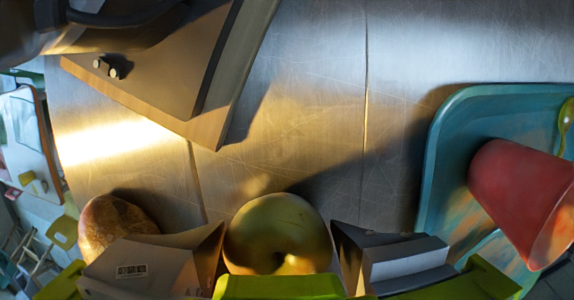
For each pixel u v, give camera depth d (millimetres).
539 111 147
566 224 86
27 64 1040
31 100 590
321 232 124
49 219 1410
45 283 1298
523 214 87
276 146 163
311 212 132
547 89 127
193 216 180
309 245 116
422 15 139
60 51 63
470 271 77
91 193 182
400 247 85
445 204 168
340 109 156
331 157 164
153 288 54
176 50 121
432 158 141
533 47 138
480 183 135
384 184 168
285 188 170
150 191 176
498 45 140
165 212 180
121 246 70
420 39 143
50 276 1431
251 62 142
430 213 165
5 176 717
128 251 69
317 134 160
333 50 147
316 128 159
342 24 143
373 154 163
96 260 57
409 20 140
